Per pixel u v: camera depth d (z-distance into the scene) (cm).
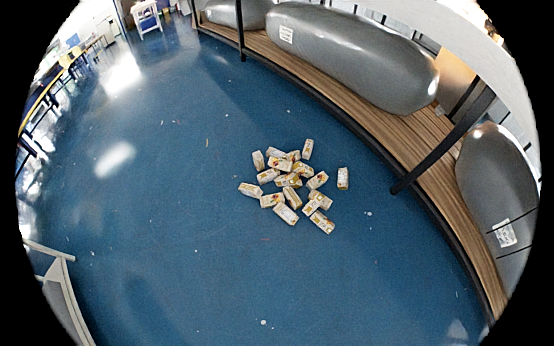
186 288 56.6
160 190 77.2
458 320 39.6
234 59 142.5
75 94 160.4
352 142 93.9
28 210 53.5
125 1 383.3
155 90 122.2
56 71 116.6
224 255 64.6
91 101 131.2
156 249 63.2
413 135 78.3
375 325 49.0
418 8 22.1
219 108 105.6
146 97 117.9
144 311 48.1
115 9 297.0
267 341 47.9
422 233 68.0
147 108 109.8
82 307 37.7
